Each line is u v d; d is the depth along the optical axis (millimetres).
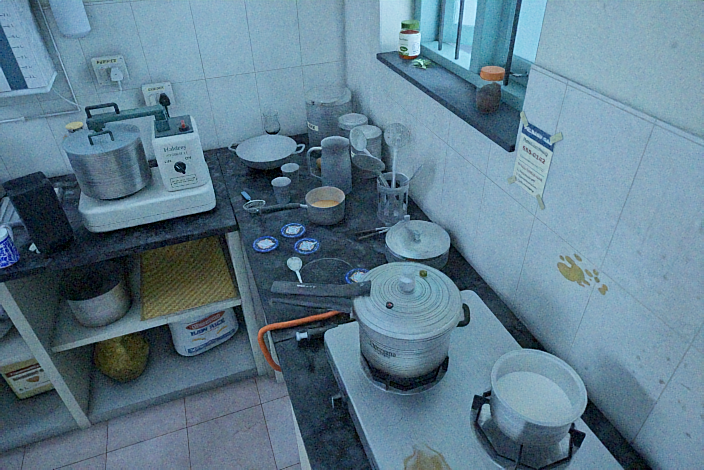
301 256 1472
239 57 1912
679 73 705
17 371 1907
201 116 1991
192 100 1943
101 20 1686
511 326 1220
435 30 1671
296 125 2158
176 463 1824
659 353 842
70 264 1498
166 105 1865
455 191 1405
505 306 1278
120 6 1682
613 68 810
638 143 788
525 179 1083
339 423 1015
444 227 1525
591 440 879
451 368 1016
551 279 1078
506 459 842
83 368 2023
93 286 1761
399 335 859
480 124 1184
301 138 2150
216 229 1608
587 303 986
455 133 1331
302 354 1166
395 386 977
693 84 689
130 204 1557
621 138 817
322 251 1489
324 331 1194
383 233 1556
